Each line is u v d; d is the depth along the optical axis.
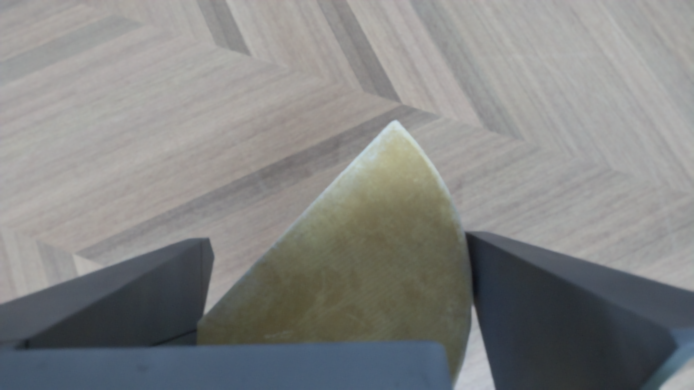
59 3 0.345
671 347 0.061
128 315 0.094
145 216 0.301
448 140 0.303
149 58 0.330
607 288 0.082
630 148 0.295
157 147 0.312
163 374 0.053
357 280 0.141
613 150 0.295
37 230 0.302
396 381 0.052
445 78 0.314
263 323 0.139
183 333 0.127
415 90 0.313
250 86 0.320
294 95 0.317
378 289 0.140
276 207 0.298
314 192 0.299
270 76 0.321
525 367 0.109
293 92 0.317
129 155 0.312
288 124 0.312
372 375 0.053
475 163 0.298
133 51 0.332
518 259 0.111
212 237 0.295
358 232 0.144
